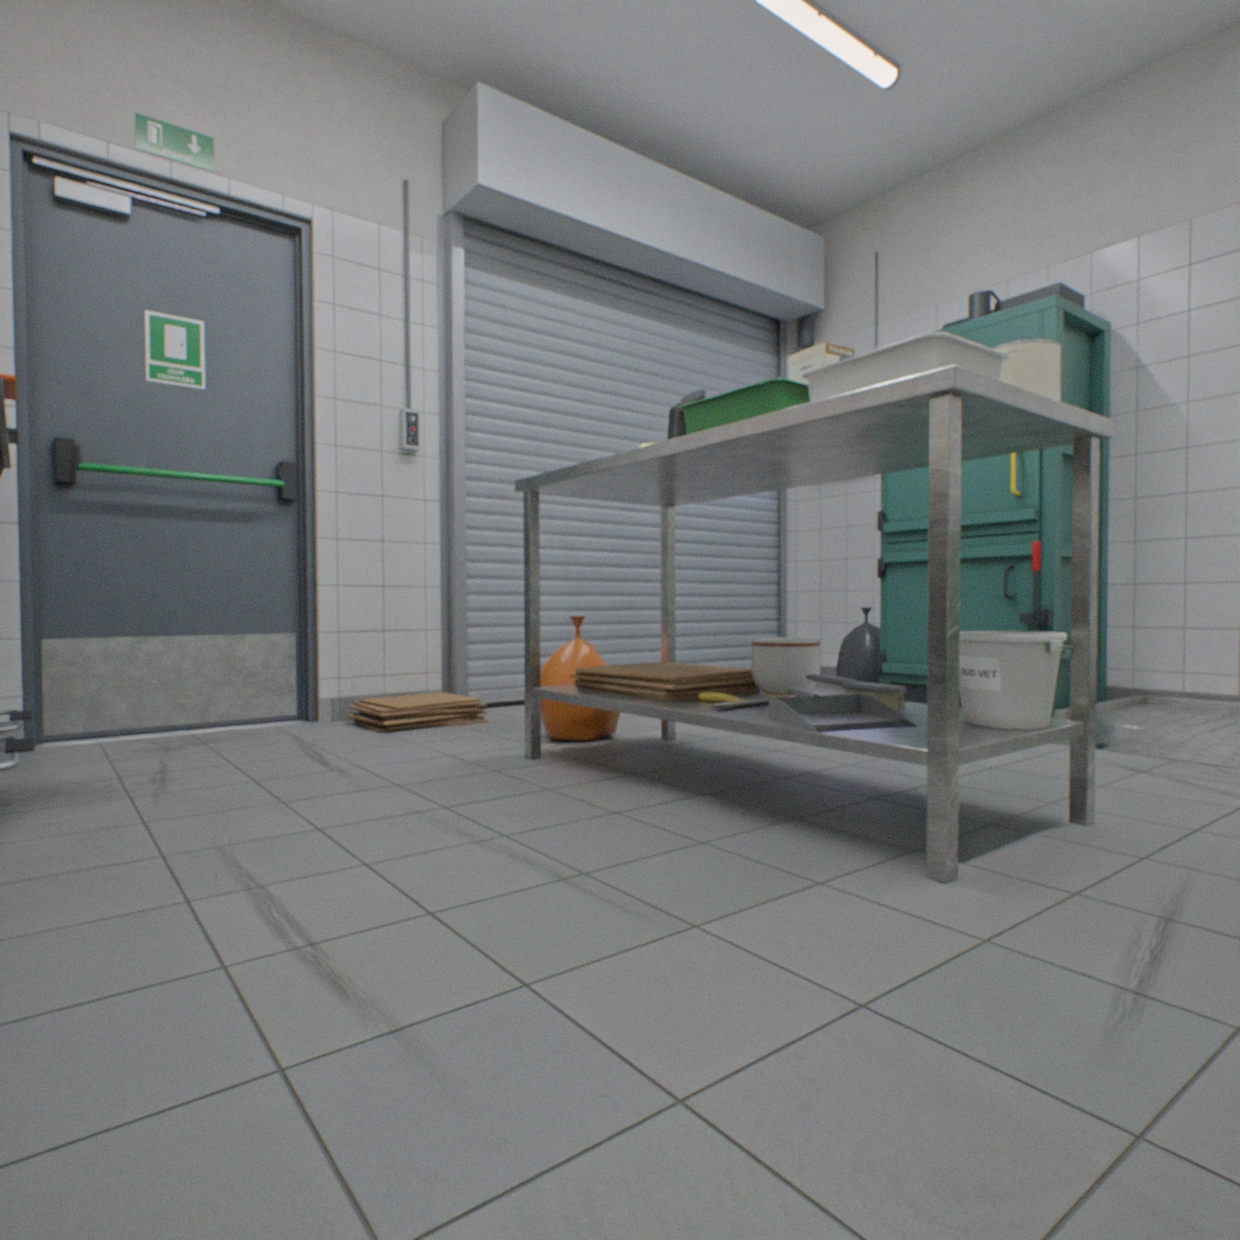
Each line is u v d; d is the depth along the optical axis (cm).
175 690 306.4
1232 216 329.4
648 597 434.6
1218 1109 75.6
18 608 268.8
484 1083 80.1
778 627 499.3
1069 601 353.0
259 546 324.3
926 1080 80.4
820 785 212.1
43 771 234.1
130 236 294.7
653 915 123.4
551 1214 62.8
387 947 112.2
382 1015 93.5
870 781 216.7
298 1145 71.0
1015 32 332.1
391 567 349.2
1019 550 336.5
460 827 173.1
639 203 386.1
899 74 351.2
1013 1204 63.7
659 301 439.7
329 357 331.0
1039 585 335.0
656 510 437.7
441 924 120.3
